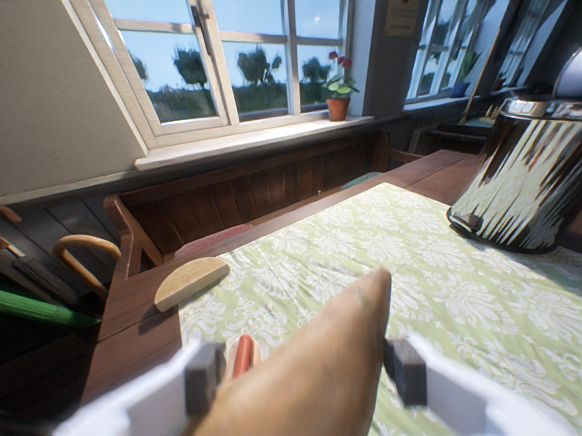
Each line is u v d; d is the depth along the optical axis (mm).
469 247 431
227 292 374
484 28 1748
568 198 330
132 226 692
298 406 64
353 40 1109
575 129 288
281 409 63
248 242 495
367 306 91
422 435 208
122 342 309
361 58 1108
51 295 608
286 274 400
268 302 350
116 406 52
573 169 307
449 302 329
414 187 689
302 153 1046
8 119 519
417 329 296
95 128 616
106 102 604
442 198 614
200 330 316
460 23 1589
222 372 80
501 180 378
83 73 553
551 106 298
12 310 513
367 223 529
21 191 590
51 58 513
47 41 498
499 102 2536
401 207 584
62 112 565
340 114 1111
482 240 436
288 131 975
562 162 310
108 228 760
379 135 1335
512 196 371
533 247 397
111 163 676
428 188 676
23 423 573
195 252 476
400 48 1170
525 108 327
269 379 71
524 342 273
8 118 518
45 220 650
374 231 498
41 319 561
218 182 861
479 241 440
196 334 311
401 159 1265
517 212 375
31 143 559
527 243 395
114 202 643
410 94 1730
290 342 86
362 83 1159
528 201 358
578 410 216
